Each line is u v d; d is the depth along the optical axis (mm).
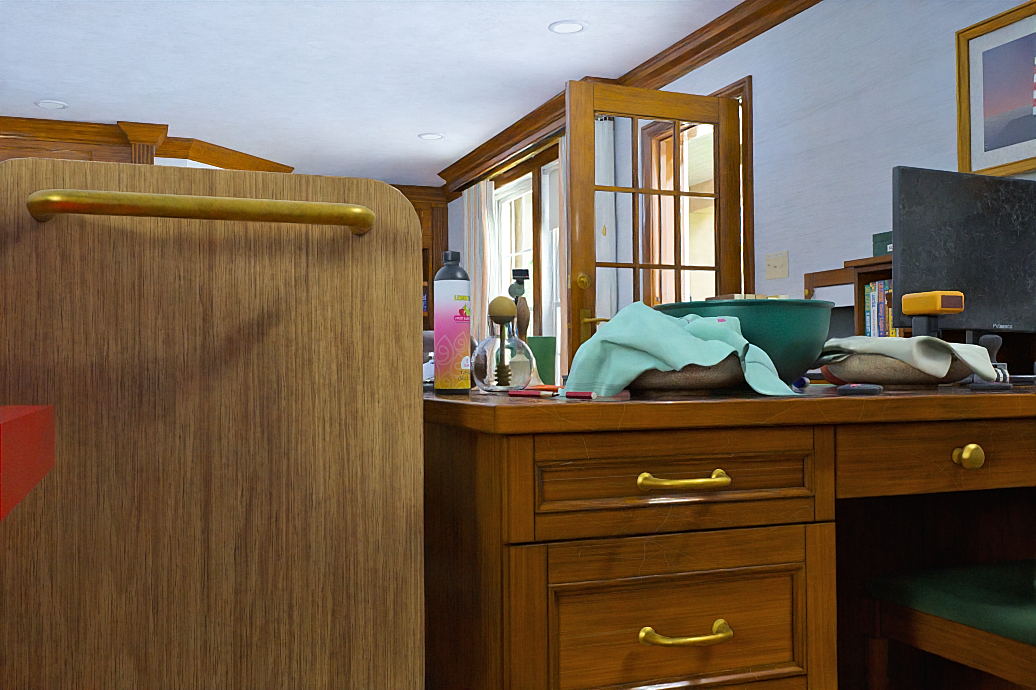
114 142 6669
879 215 3797
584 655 1120
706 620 1176
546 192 6986
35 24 4701
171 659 982
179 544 987
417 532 1073
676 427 1137
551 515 1102
